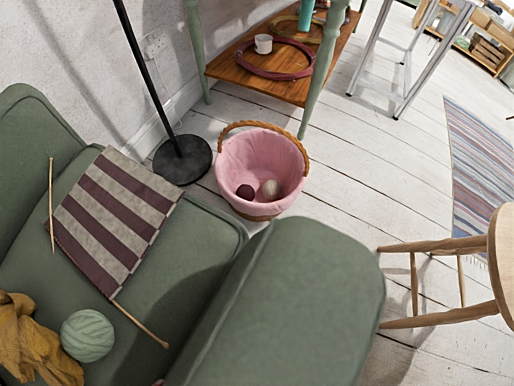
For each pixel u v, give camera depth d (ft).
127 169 1.167
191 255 0.992
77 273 0.935
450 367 1.706
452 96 4.057
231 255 1.065
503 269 0.807
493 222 0.969
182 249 0.998
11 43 0.828
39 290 0.863
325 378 0.345
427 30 6.339
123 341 0.788
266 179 2.748
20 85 0.860
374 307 0.424
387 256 2.374
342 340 0.378
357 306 0.412
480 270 2.232
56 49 1.189
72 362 0.667
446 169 2.995
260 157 2.683
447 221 2.577
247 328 0.398
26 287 0.850
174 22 2.175
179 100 3.021
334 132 3.199
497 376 1.495
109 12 1.415
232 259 1.056
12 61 0.907
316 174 2.852
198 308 0.933
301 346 0.374
